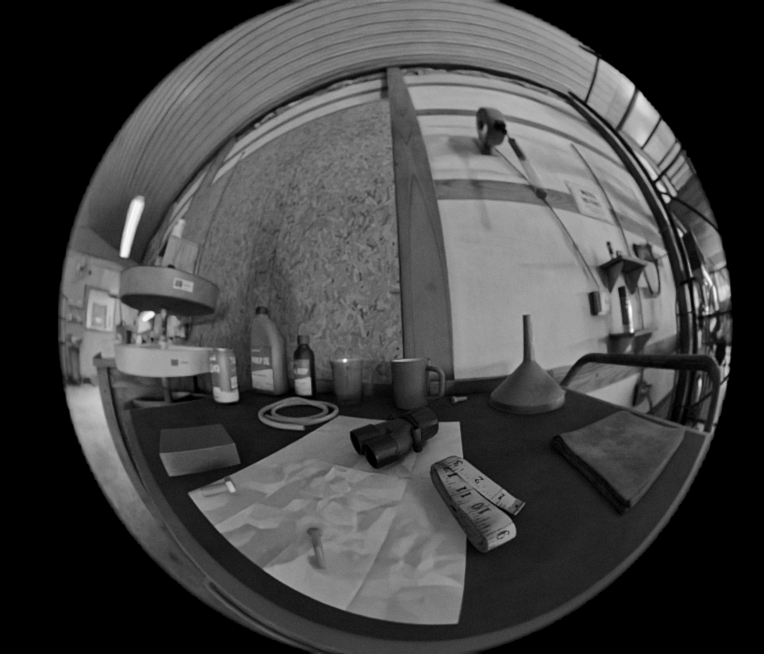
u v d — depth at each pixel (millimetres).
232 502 73
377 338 560
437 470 134
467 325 666
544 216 632
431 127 769
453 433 246
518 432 209
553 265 616
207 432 135
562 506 61
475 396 415
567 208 604
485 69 641
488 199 681
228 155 1315
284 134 808
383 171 610
